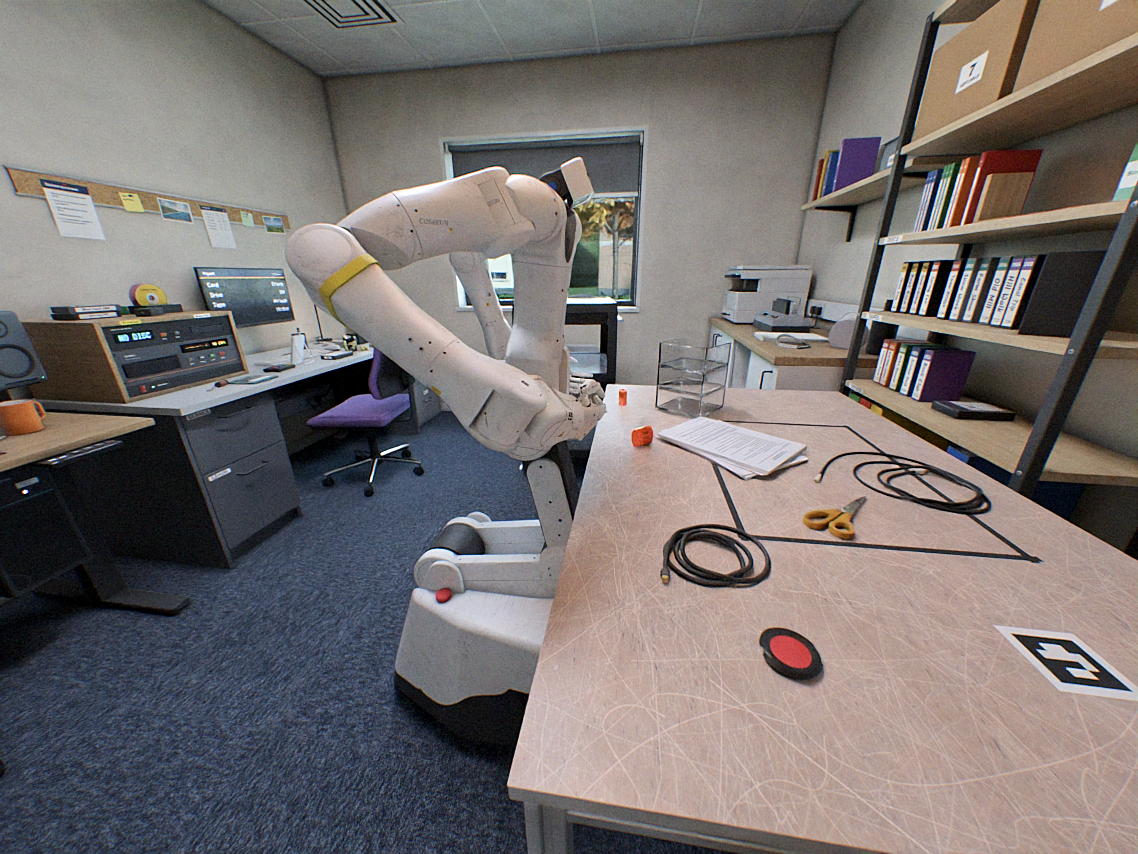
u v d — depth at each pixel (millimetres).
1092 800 335
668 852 871
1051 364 1097
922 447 1022
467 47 2592
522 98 2822
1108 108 944
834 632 494
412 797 966
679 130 2746
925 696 419
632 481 861
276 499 1934
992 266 1061
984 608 529
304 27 2375
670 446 1037
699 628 501
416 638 1086
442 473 2563
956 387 1256
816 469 910
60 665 1302
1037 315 872
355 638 1393
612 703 414
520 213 614
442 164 3049
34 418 1239
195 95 2138
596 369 2365
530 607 1036
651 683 434
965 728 389
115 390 1509
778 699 417
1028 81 891
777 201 2799
